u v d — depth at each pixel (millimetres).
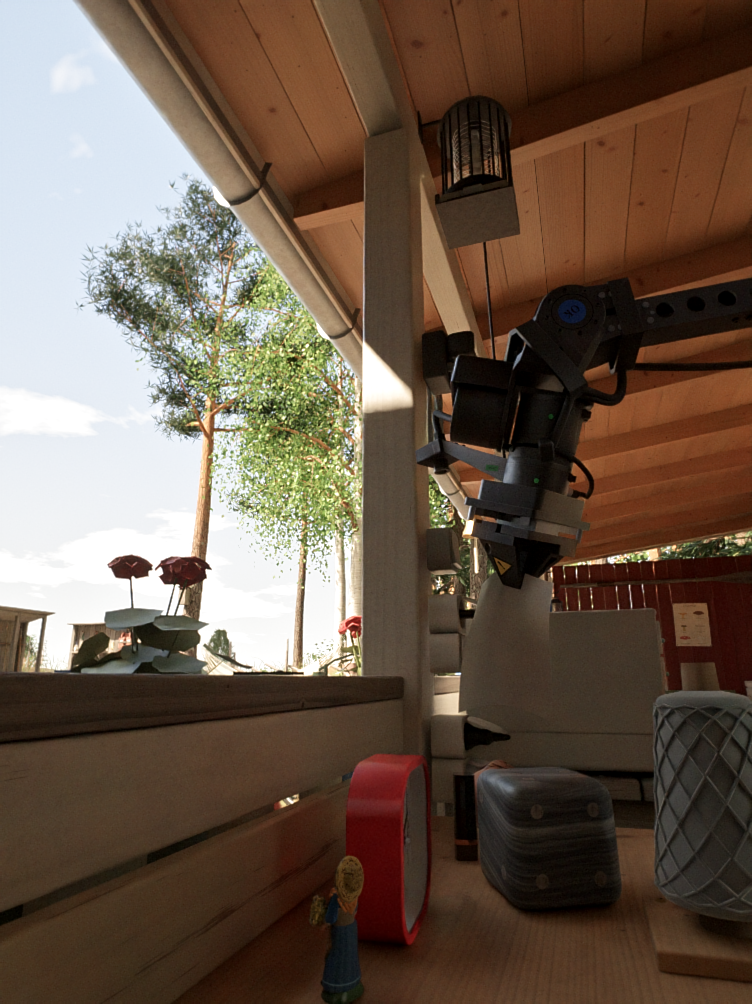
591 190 1641
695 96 1276
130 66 1092
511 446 525
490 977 340
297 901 447
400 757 446
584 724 863
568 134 1335
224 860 365
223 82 1237
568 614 909
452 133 1113
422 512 937
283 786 490
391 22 1165
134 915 290
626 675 862
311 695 552
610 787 810
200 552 10309
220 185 1365
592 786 462
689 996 316
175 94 1148
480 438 528
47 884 271
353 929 326
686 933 367
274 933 400
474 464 573
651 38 1254
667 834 386
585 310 510
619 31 1233
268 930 405
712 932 368
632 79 1306
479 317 2126
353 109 1332
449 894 473
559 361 497
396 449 942
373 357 1000
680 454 3812
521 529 475
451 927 410
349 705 649
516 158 1382
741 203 1753
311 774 541
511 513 485
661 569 5866
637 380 2645
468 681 527
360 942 387
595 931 401
